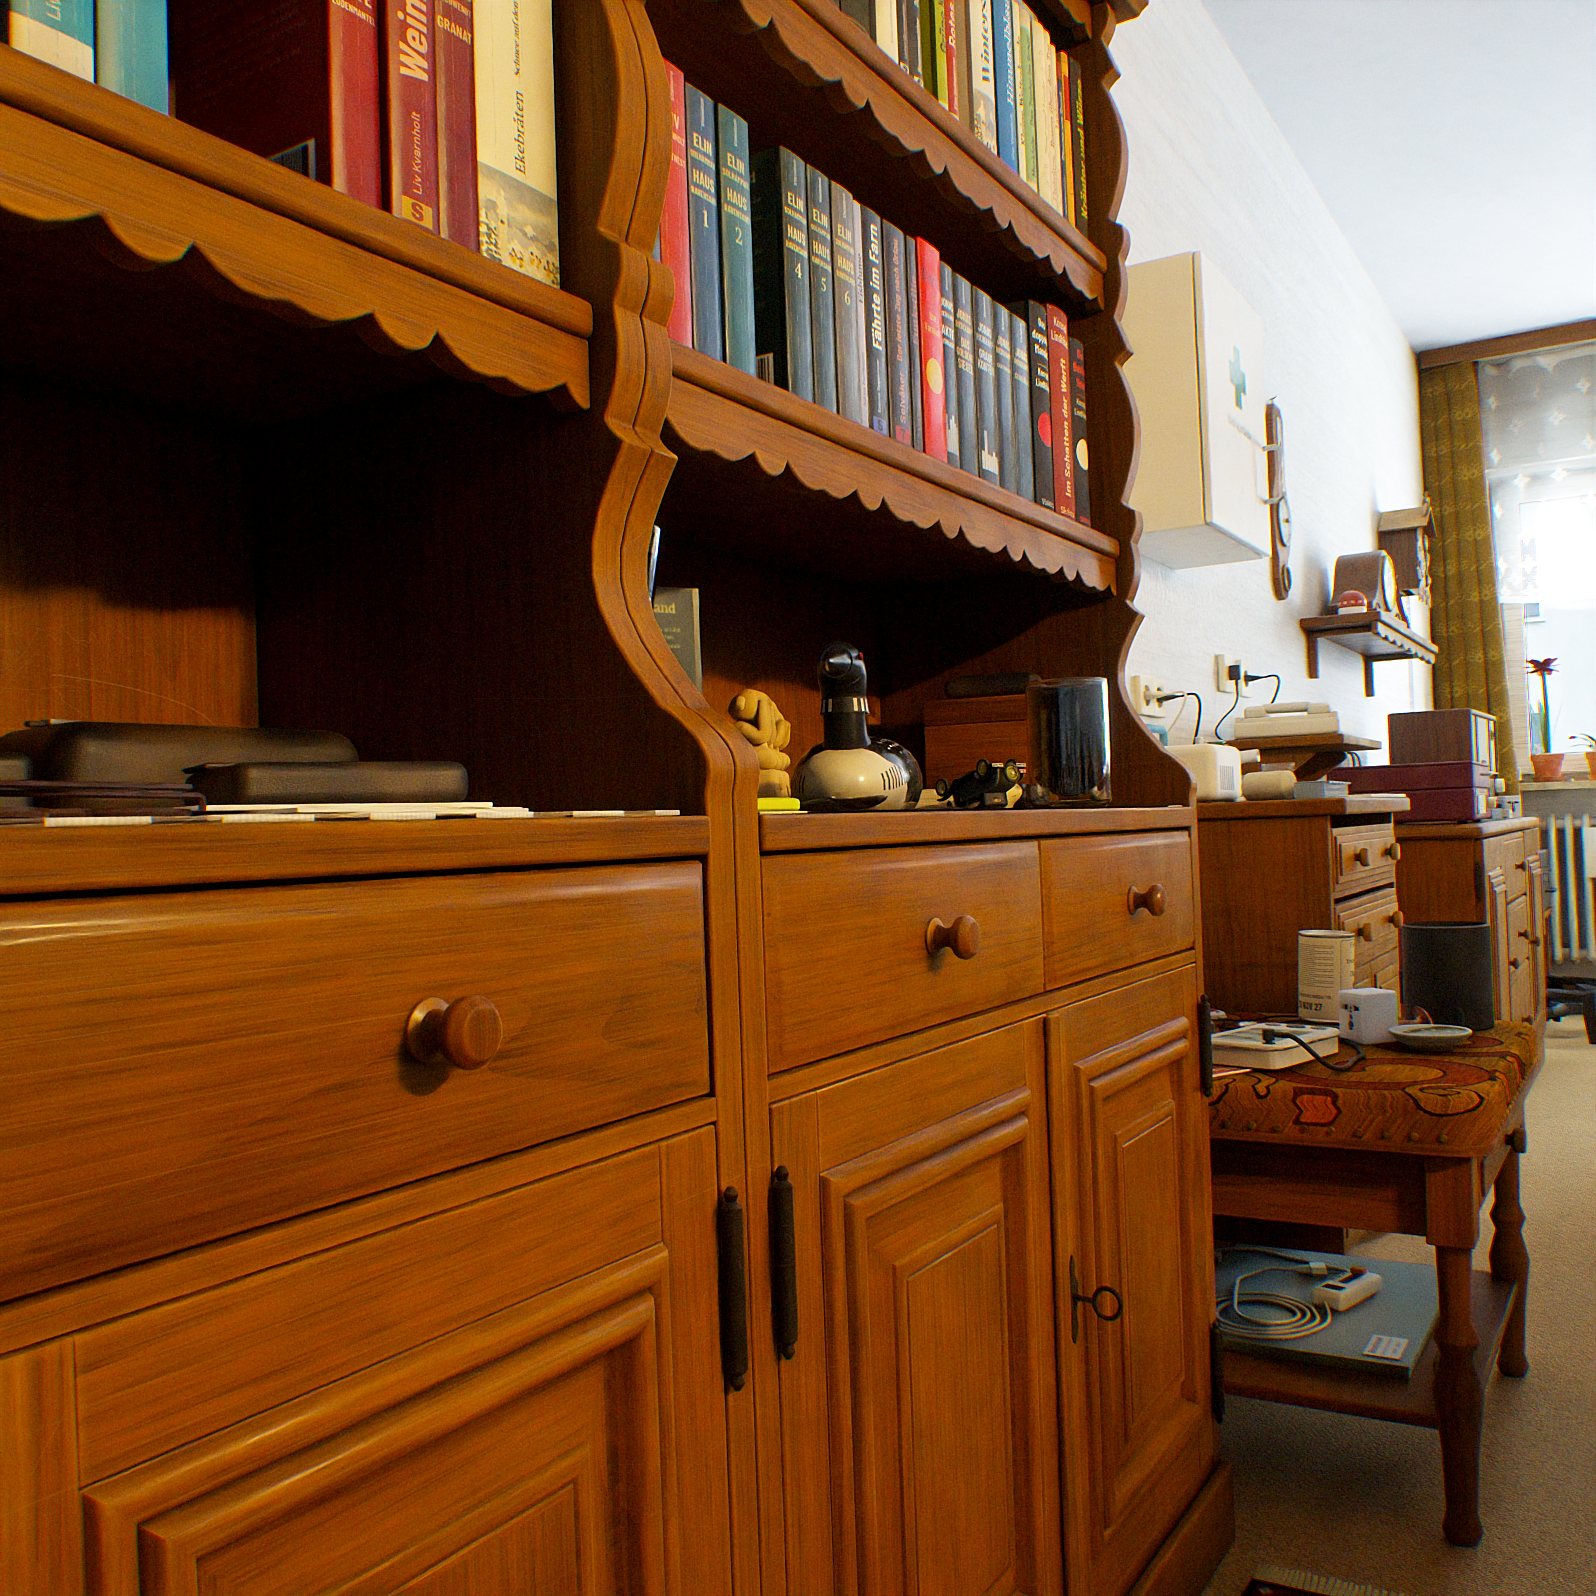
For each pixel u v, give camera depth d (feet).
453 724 2.871
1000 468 4.406
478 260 2.409
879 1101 3.035
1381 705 15.346
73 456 2.836
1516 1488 5.304
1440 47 11.033
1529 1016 11.993
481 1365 2.007
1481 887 10.196
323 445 3.074
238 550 3.159
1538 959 13.269
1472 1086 5.008
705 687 4.655
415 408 2.926
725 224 3.153
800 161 3.429
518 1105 2.093
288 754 2.734
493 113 2.544
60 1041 1.508
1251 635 10.759
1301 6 10.416
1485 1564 4.776
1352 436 14.584
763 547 4.697
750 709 4.261
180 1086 1.626
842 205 3.587
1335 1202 5.142
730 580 4.803
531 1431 2.097
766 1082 2.670
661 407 2.775
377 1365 1.862
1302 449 12.545
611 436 2.655
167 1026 1.616
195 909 1.668
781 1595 2.643
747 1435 2.571
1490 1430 5.813
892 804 3.670
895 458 3.680
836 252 3.556
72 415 2.838
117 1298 1.563
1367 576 12.687
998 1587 3.359
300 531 3.114
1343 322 14.449
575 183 2.699
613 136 2.651
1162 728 7.994
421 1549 1.866
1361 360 15.222
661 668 2.709
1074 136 5.086
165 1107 1.609
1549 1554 4.819
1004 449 4.432
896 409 3.806
